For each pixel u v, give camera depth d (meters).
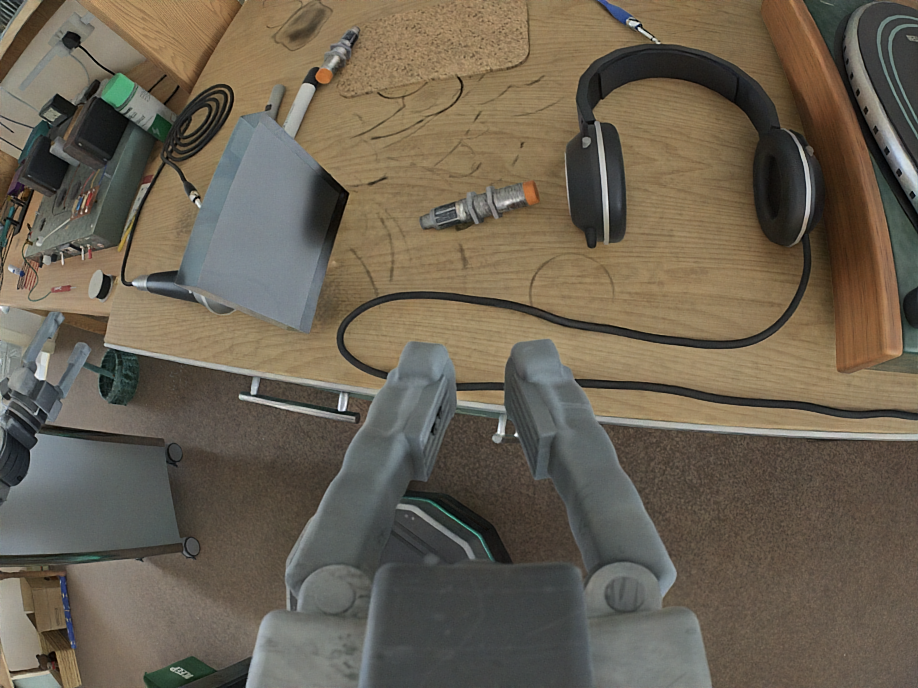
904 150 0.159
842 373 0.240
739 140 0.294
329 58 0.403
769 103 0.249
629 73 0.317
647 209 0.306
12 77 0.704
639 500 0.111
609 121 0.329
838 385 0.239
